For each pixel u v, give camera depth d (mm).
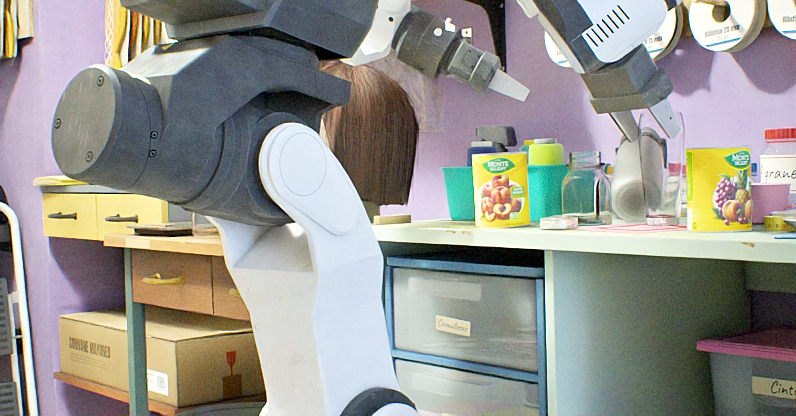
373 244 1303
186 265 2249
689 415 1703
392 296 1820
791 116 1740
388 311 1822
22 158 3288
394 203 1958
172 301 2300
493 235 1574
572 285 1548
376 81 1947
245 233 1355
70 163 1119
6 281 3428
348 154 1905
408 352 1791
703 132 1864
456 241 1633
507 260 1760
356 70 1963
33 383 3236
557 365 1532
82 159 1106
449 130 2343
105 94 1101
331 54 1313
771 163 1626
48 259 3175
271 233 1367
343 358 1305
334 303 1288
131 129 1094
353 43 1266
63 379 3103
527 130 2171
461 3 2299
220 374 2704
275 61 1214
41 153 3179
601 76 1487
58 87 3185
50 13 3170
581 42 1172
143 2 1213
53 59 3176
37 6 3156
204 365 2678
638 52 1465
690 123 1883
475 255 1871
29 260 3281
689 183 1427
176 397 2641
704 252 1307
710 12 1771
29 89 3226
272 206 1221
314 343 1277
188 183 1163
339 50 1260
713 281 1735
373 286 1329
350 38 1260
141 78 1136
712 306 1734
